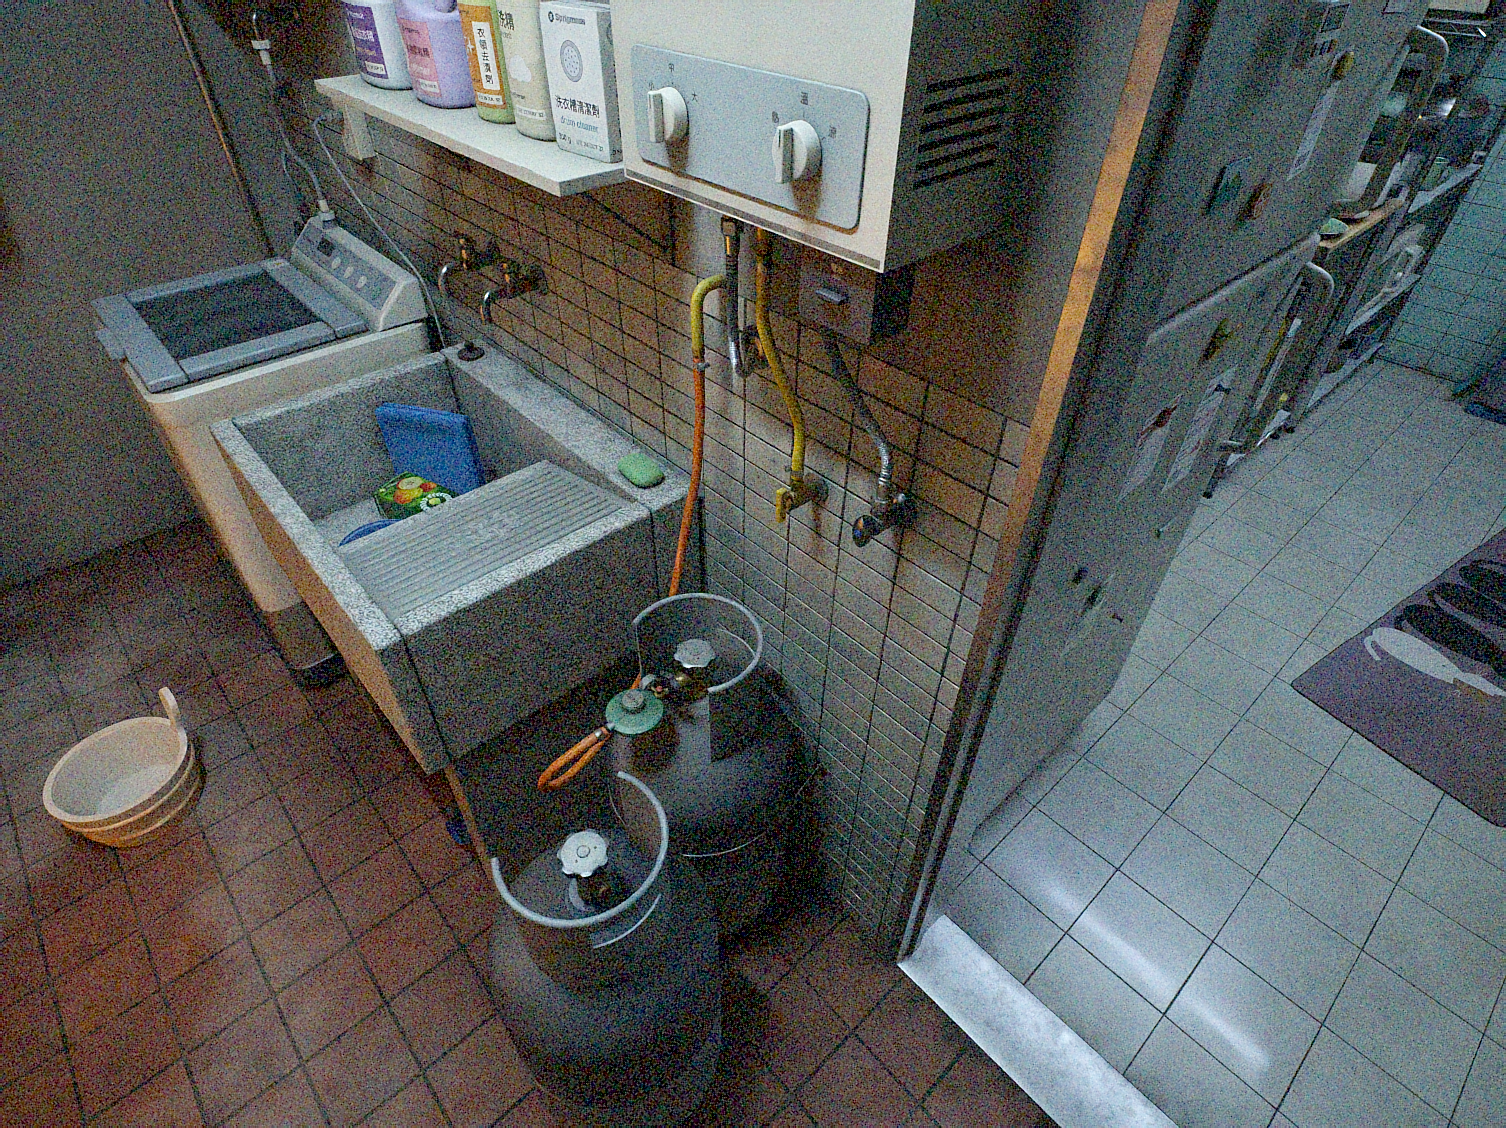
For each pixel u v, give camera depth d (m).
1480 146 2.862
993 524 0.904
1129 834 1.795
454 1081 1.427
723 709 1.182
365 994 1.536
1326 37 0.808
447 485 1.707
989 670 1.037
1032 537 0.899
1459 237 3.175
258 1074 1.434
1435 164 2.670
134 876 1.713
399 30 1.153
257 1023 1.497
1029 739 1.620
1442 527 2.634
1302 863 1.744
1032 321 0.760
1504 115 2.885
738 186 0.735
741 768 1.266
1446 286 3.268
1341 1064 1.451
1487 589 2.403
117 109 2.041
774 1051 1.464
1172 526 1.542
